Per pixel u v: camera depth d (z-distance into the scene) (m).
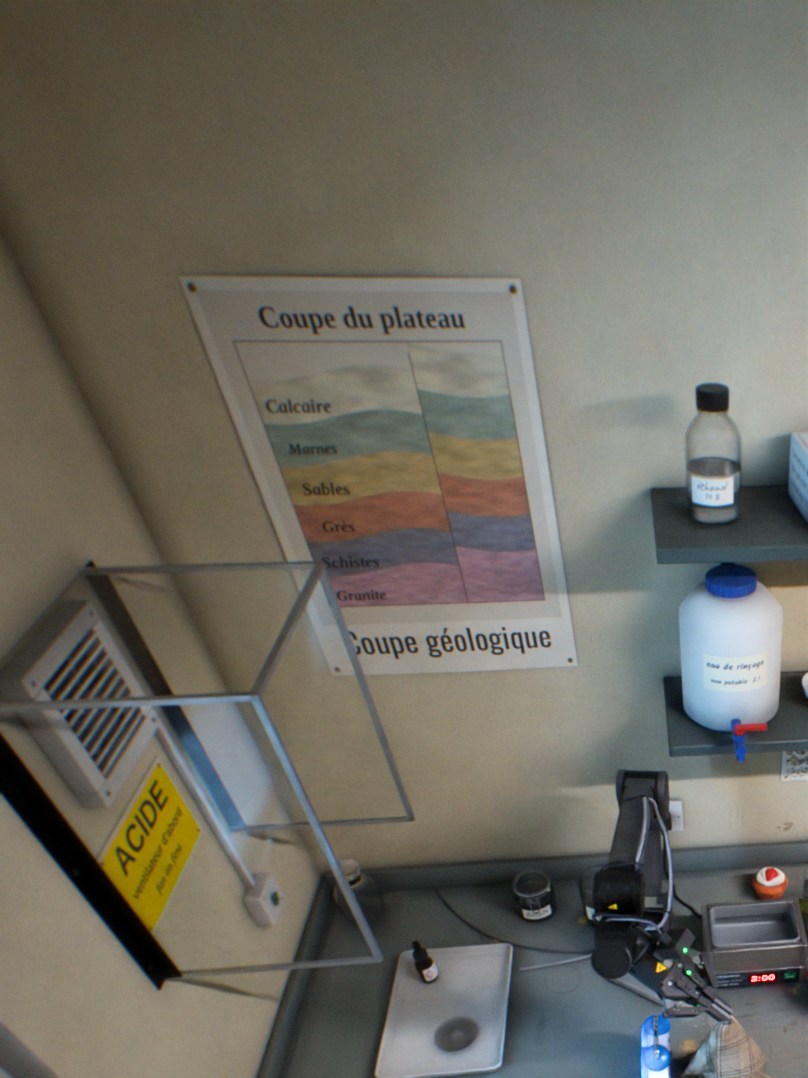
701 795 1.808
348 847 1.787
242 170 1.020
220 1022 1.393
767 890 1.840
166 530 1.297
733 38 0.993
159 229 1.049
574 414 1.255
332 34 0.950
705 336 1.205
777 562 1.458
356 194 1.049
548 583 1.430
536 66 0.989
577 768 1.716
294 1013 1.626
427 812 1.747
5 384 1.021
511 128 1.024
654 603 1.483
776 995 1.709
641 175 1.070
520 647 1.506
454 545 1.364
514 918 1.828
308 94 0.981
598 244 1.115
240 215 1.049
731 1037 1.374
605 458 1.304
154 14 0.923
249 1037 1.482
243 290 1.099
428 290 1.123
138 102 0.969
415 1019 1.638
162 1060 1.230
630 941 1.256
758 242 1.135
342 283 1.105
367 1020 1.637
